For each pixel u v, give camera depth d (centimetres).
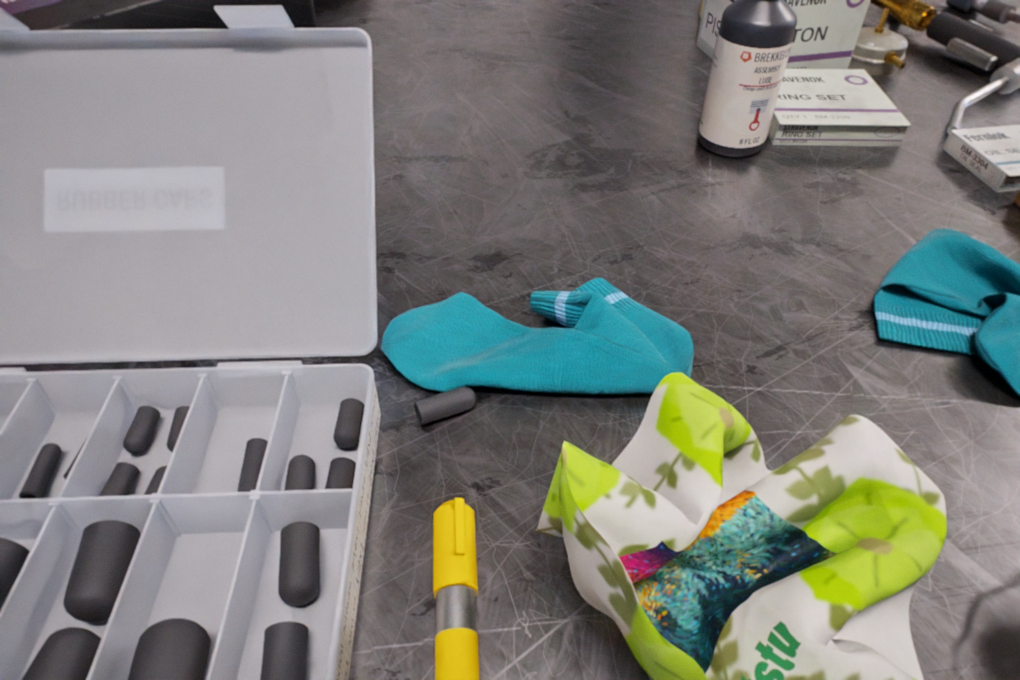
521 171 53.6
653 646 20.3
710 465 25.9
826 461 26.5
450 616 26.7
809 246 46.8
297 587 27.3
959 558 30.4
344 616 25.8
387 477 33.2
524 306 42.2
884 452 26.3
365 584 29.3
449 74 66.3
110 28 41.9
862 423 26.9
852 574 24.8
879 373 38.4
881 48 65.3
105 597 26.7
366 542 30.7
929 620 28.4
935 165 54.7
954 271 43.2
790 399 37.0
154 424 34.3
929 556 25.5
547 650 27.4
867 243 47.1
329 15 77.3
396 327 40.2
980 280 42.9
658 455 27.7
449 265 45.1
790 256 46.0
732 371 38.4
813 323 41.3
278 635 25.8
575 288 43.5
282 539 29.0
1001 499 32.6
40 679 24.1
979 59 66.1
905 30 75.3
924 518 26.1
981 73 67.3
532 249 46.4
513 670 26.9
